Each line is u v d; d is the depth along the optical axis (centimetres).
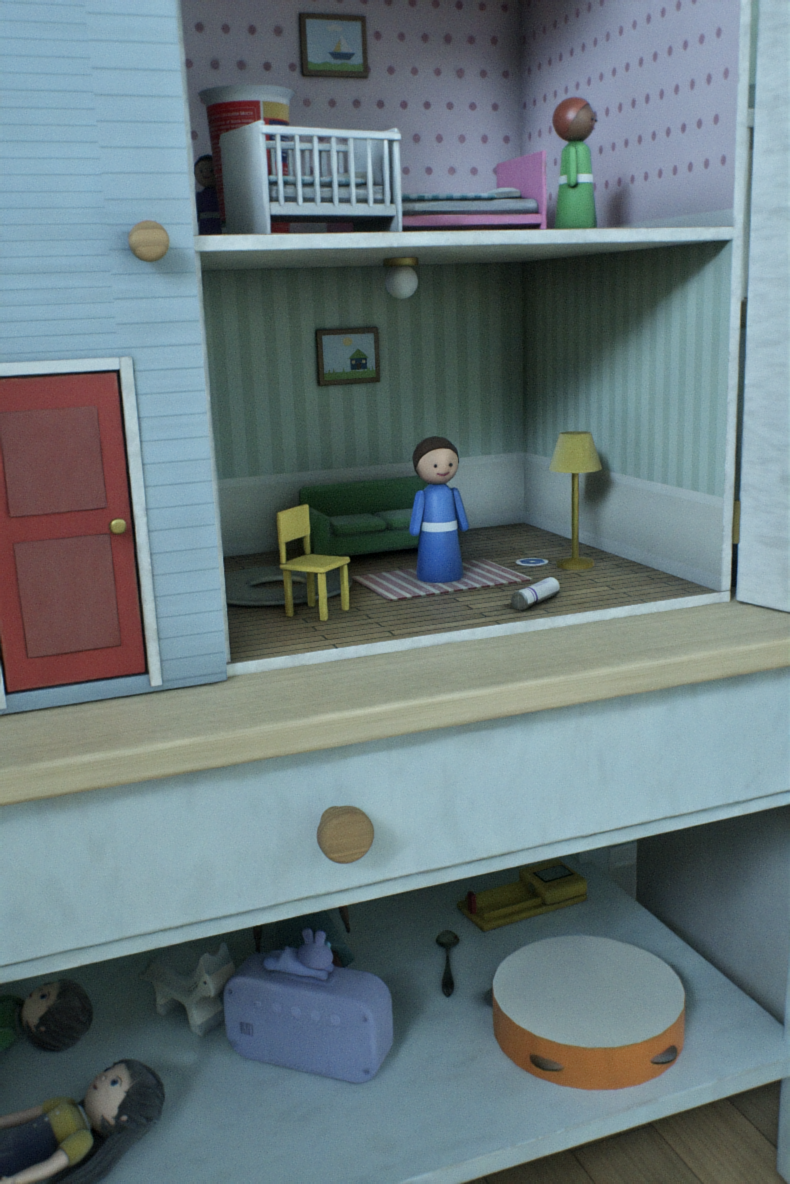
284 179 71.3
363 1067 88.4
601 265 94.8
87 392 64.6
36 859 63.0
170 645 69.5
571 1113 85.3
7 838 62.2
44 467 64.5
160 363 65.6
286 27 95.7
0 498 64.2
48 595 66.2
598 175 93.6
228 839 66.9
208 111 81.2
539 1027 89.4
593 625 80.6
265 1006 90.6
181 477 67.5
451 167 103.4
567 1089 87.9
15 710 67.0
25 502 64.6
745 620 80.4
